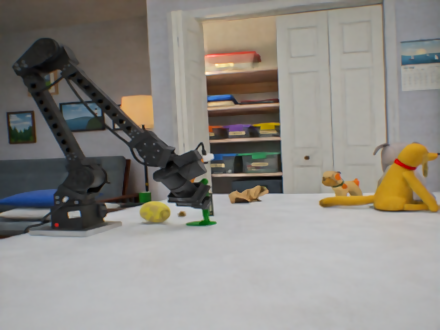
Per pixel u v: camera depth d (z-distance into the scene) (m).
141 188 3.512
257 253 0.721
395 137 2.319
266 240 0.834
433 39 2.245
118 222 1.074
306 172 2.498
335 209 1.291
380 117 2.376
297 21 2.447
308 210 1.289
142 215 1.121
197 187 1.037
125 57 3.463
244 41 3.220
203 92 2.595
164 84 2.632
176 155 0.985
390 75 2.303
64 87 3.617
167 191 2.678
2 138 3.803
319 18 2.416
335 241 0.801
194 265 0.652
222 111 2.978
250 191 1.607
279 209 1.338
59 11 3.232
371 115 2.393
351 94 2.406
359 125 2.407
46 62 1.002
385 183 1.215
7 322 0.435
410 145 1.179
